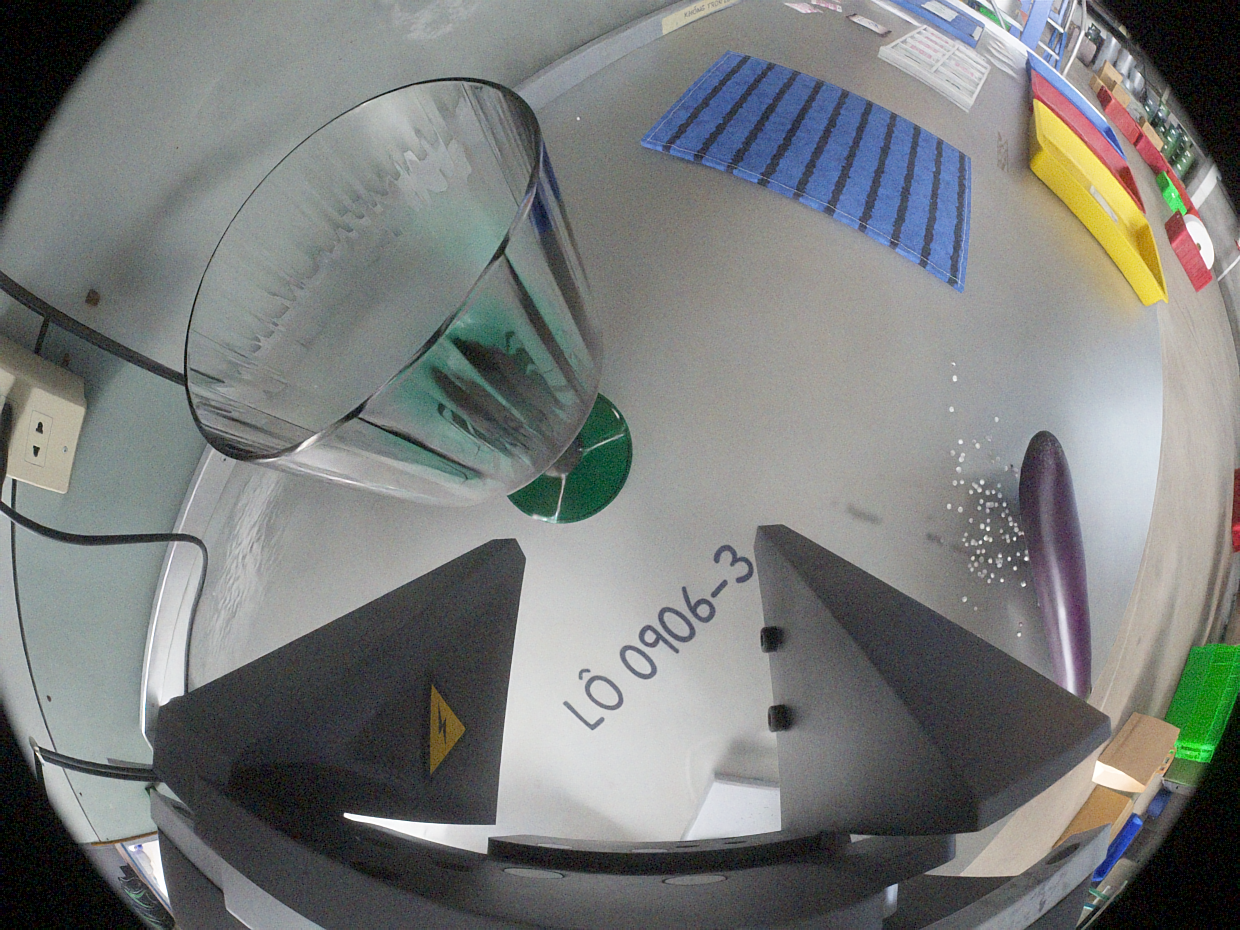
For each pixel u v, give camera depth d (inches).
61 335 3.22
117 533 7.20
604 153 11.49
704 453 9.59
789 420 9.52
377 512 10.14
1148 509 7.30
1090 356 8.69
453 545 9.79
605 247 10.78
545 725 8.84
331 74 6.29
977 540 8.47
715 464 9.52
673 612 9.02
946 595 8.35
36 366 2.40
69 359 3.76
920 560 8.60
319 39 5.08
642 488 9.59
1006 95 11.29
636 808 8.23
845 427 9.35
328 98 6.84
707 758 8.34
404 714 2.18
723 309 10.14
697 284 10.33
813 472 9.26
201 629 10.21
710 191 10.85
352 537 10.10
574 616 9.24
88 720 4.71
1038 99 9.41
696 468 9.55
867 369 9.53
